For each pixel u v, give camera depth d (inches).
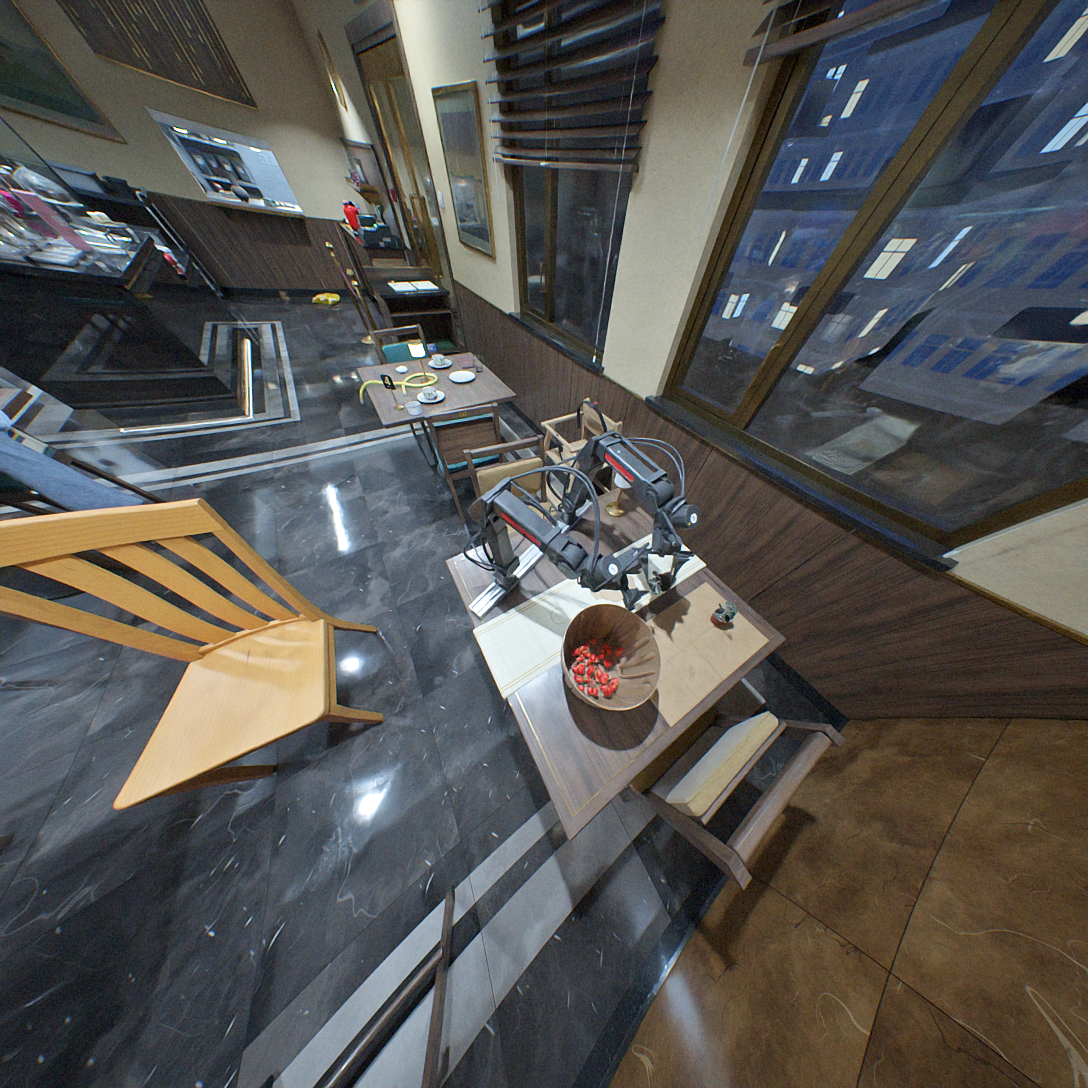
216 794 47.85
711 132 39.59
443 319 124.19
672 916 41.66
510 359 111.28
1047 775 31.60
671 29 40.49
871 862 32.60
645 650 29.32
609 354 67.45
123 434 103.48
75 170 162.27
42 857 45.27
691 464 59.59
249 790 48.01
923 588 38.39
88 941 41.17
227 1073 36.17
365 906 41.27
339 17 124.28
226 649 44.22
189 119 168.26
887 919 28.53
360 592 69.97
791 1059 26.09
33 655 60.41
